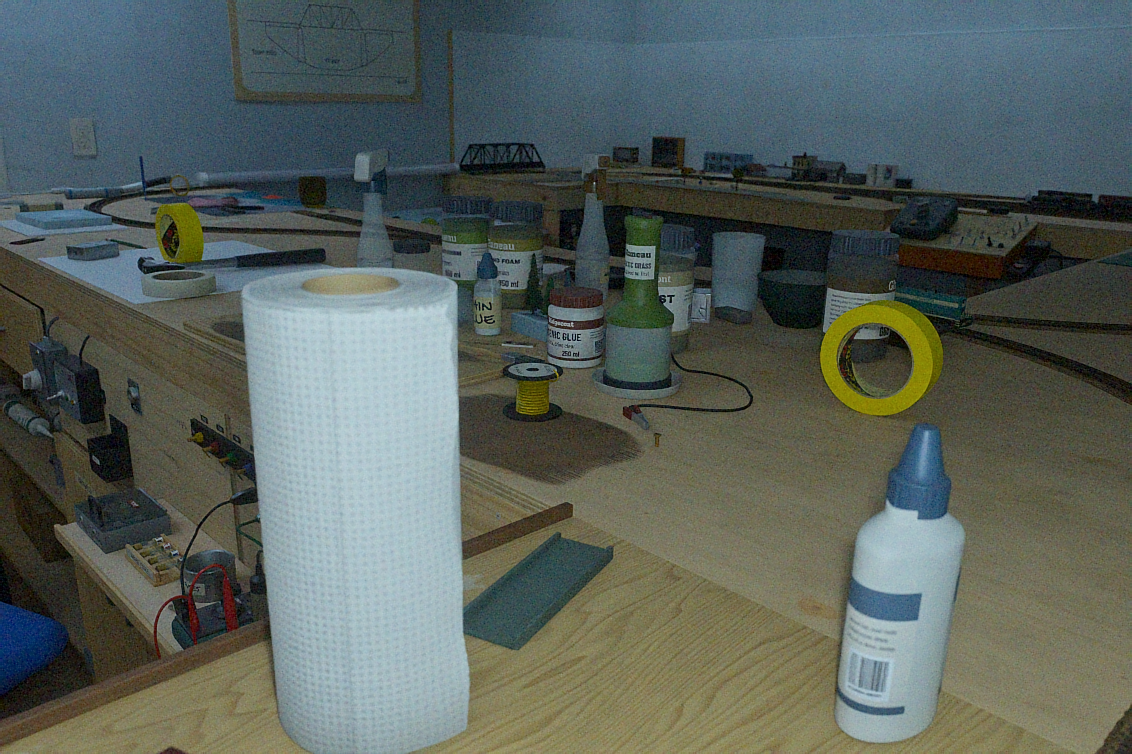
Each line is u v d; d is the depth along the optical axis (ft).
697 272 5.724
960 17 11.137
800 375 3.590
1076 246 8.408
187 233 5.305
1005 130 10.946
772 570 2.086
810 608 1.931
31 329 5.806
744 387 3.408
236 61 10.487
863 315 3.081
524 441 2.839
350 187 11.889
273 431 1.324
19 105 9.125
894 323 3.022
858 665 1.488
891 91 11.863
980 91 11.067
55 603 7.549
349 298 1.308
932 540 1.430
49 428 7.797
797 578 2.052
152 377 4.471
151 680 1.634
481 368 3.463
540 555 2.077
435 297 1.321
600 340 3.637
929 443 1.419
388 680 1.421
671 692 1.648
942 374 3.640
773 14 12.958
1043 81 10.544
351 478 1.309
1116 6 9.944
